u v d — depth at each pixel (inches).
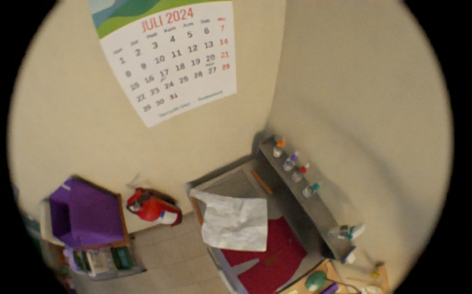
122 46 6.88
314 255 17.62
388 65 4.41
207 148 23.98
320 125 15.17
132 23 5.94
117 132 12.71
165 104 13.25
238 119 22.10
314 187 16.94
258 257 19.24
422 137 2.83
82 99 7.63
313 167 19.34
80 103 7.69
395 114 5.49
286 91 18.39
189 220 52.44
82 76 6.33
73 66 5.02
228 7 8.30
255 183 28.54
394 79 4.43
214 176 34.54
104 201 15.42
